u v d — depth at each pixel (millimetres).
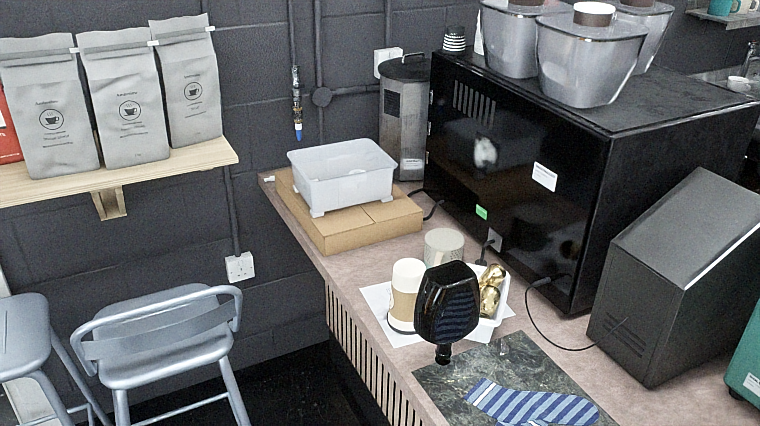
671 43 2497
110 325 1480
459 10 1936
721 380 1163
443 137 1571
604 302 1181
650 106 1207
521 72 1326
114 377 1334
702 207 1087
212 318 1327
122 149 1375
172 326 1263
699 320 1083
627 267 1106
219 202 1862
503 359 1197
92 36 1278
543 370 1174
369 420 2143
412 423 1747
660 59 2513
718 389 1143
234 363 2212
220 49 1638
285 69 1754
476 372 1166
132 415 2101
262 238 2002
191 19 1422
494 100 1338
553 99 1229
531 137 1252
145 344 1270
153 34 1380
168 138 1495
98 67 1288
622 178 1137
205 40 1455
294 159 1914
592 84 1143
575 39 1108
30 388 1841
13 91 1235
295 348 2322
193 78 1442
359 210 1563
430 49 1955
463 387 1132
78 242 1711
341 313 2129
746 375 1073
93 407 1877
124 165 1394
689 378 1165
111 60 1304
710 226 1056
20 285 1692
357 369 2102
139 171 1386
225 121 1744
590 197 1137
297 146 1896
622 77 1165
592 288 1276
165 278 1902
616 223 1201
